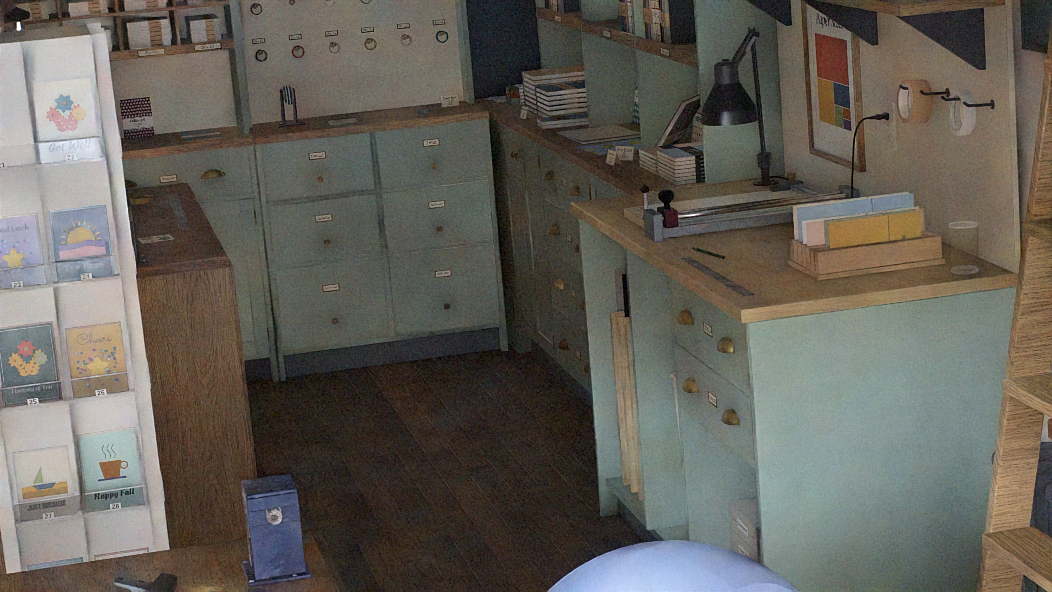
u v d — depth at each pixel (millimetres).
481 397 7682
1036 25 4627
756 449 4770
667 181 6317
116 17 7867
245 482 3291
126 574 3343
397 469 6921
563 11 7790
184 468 5752
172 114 8211
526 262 7904
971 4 4682
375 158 8055
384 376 8080
